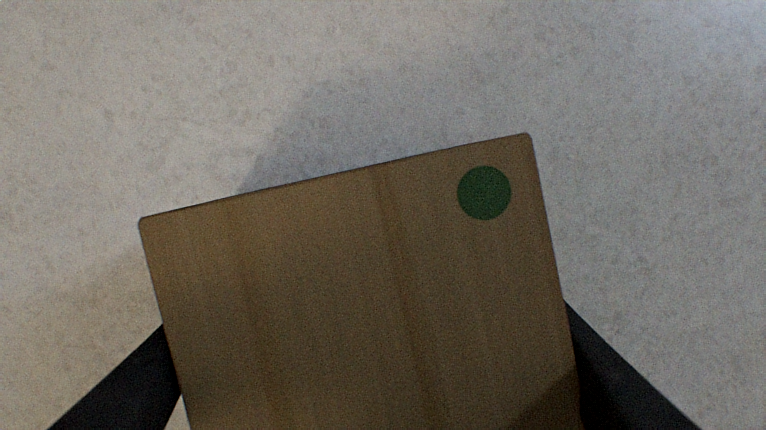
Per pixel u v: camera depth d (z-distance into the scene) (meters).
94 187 0.213
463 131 0.213
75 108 0.210
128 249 0.215
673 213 0.216
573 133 0.213
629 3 0.209
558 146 0.214
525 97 0.212
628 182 0.215
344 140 0.212
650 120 0.213
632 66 0.211
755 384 0.223
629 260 0.218
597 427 0.119
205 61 0.209
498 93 0.212
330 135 0.212
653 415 0.108
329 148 0.213
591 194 0.215
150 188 0.213
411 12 0.209
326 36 0.209
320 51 0.209
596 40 0.210
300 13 0.208
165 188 0.213
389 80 0.211
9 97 0.209
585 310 0.219
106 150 0.211
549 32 0.210
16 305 0.216
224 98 0.210
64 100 0.210
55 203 0.213
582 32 0.210
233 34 0.208
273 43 0.209
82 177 0.212
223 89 0.210
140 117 0.211
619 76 0.212
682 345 0.221
